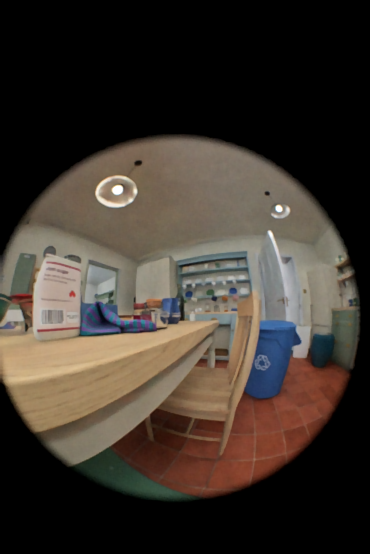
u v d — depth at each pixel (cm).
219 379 55.4
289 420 31.9
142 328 24.3
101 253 206.2
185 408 36.4
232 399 31.0
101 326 21.3
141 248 256.8
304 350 116.3
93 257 189.6
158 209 134.2
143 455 31.8
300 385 62.2
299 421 23.8
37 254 73.4
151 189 89.8
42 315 9.2
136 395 14.5
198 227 183.6
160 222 168.7
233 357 59.7
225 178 61.1
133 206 118.9
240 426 49.9
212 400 38.6
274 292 134.5
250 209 107.3
